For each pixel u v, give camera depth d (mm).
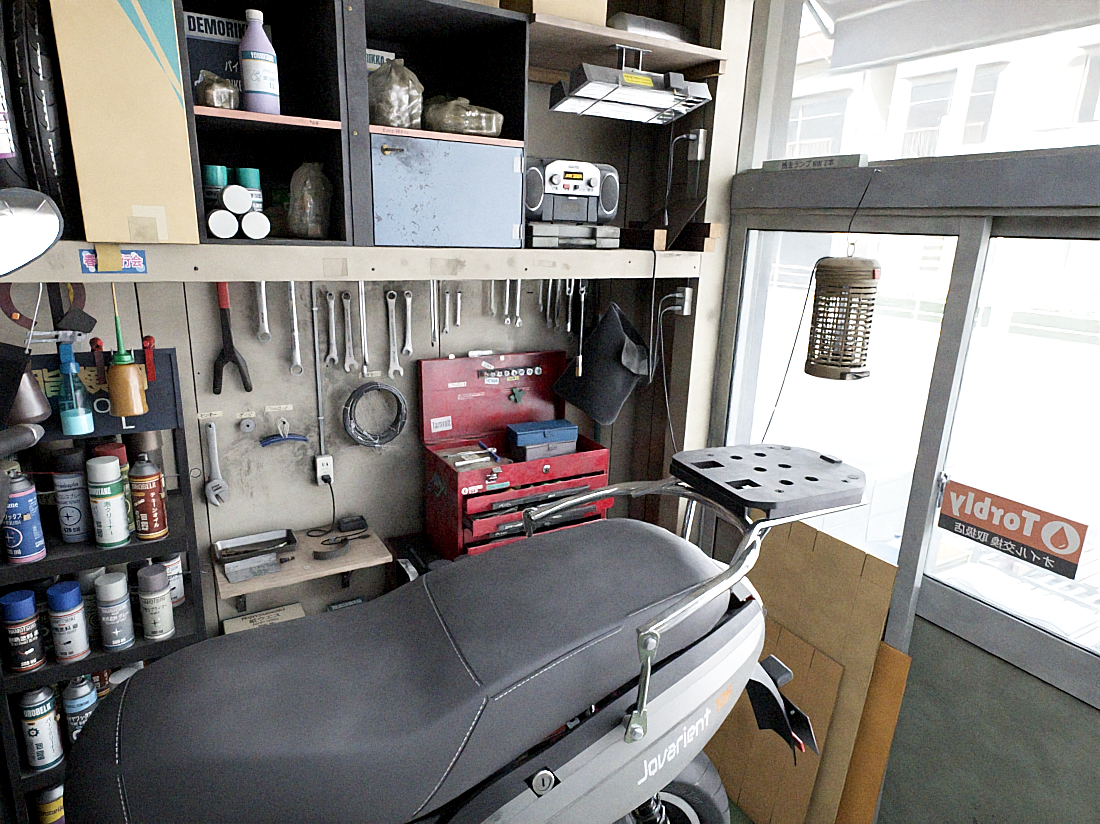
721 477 1064
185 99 1365
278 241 1509
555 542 1069
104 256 1347
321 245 1556
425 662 863
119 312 1765
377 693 830
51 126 1253
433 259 1692
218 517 2009
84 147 1285
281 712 788
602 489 1190
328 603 2250
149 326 1803
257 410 1991
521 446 2252
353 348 2086
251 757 746
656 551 1017
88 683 1678
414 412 2237
